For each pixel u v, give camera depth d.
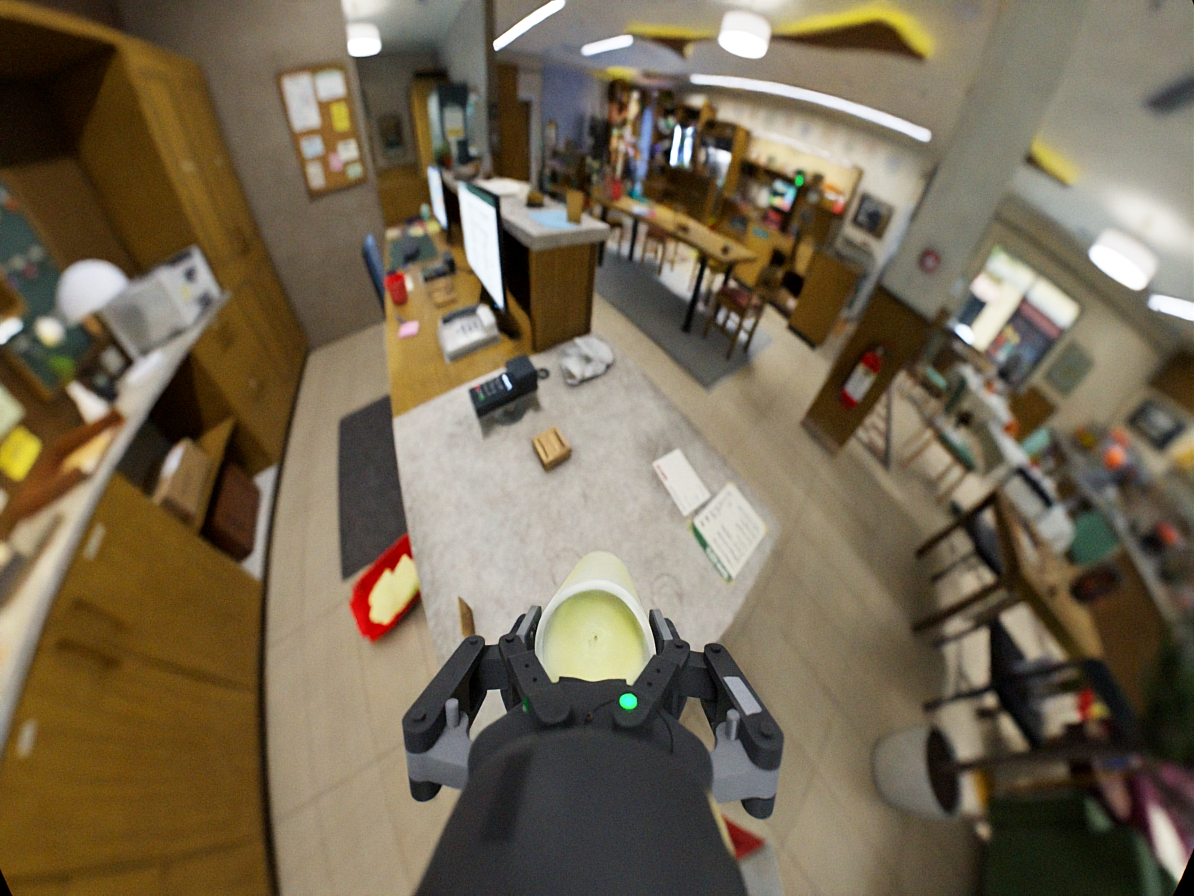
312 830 0.475
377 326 2.350
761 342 2.950
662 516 0.624
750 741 0.064
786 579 1.291
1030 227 1.540
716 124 5.027
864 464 1.917
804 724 0.868
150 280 0.478
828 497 1.661
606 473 0.682
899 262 1.174
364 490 1.324
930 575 1.280
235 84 0.782
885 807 0.605
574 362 0.847
